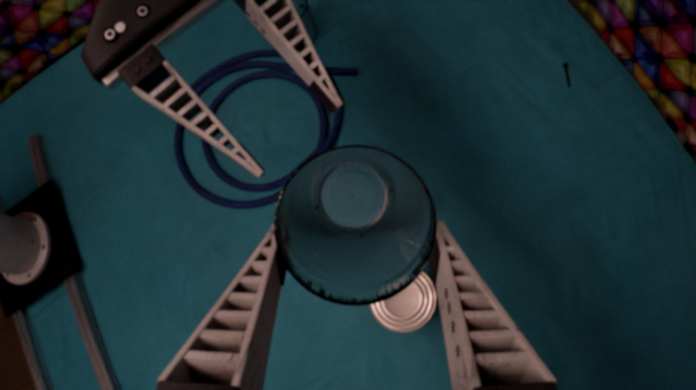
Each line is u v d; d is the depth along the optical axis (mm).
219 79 698
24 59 722
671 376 495
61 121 726
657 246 542
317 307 585
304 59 235
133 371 593
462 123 625
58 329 625
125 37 197
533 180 590
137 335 606
